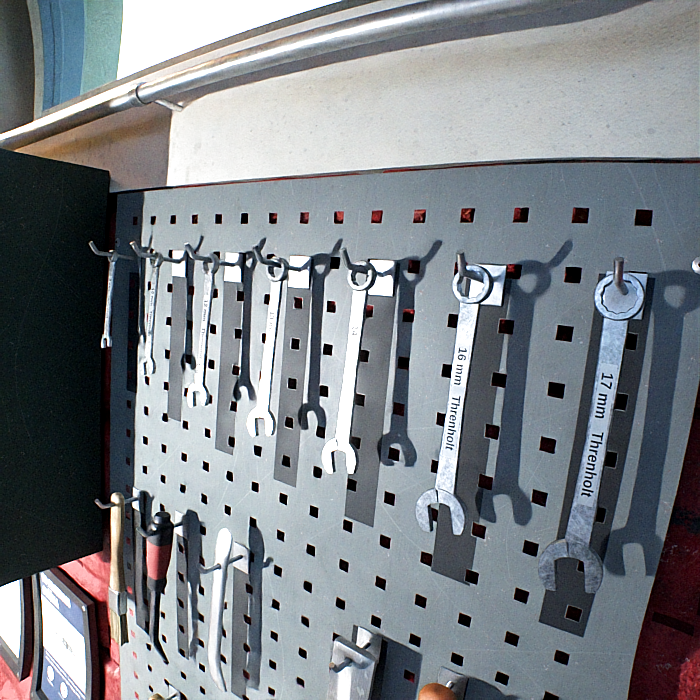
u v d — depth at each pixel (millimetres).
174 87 462
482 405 346
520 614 339
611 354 269
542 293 319
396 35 331
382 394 393
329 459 378
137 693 664
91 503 688
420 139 385
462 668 367
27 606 923
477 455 351
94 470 686
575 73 315
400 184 373
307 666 461
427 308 366
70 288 621
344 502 422
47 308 599
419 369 373
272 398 464
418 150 386
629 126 299
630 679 321
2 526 580
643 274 283
